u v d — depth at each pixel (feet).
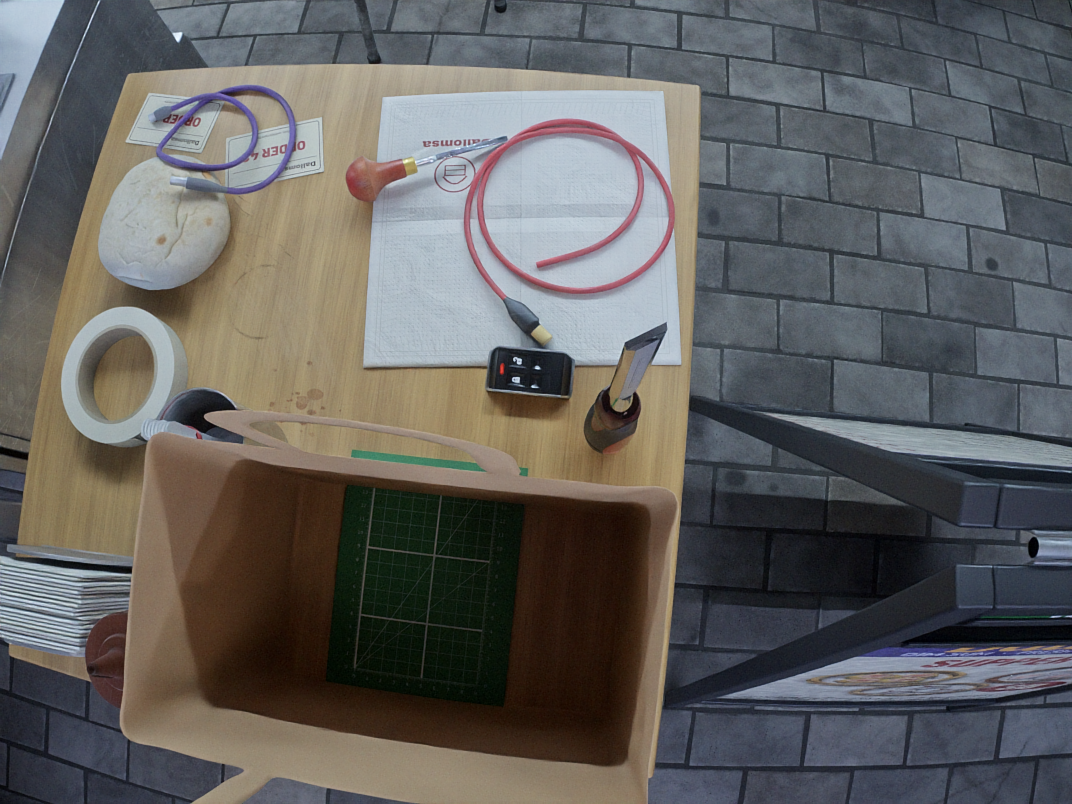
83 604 1.428
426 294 1.931
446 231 1.964
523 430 1.860
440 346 1.903
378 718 1.443
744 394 4.388
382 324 1.918
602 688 1.733
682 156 1.994
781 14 4.928
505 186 1.985
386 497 1.826
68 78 2.035
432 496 1.823
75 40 1.970
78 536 1.835
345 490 1.843
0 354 1.928
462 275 1.939
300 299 1.944
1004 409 4.325
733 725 4.022
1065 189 4.620
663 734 4.026
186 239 1.852
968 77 4.808
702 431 4.356
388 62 4.909
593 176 1.984
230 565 1.425
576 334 1.899
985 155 4.673
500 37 4.927
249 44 5.004
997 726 3.934
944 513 1.238
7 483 4.410
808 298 4.504
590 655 1.750
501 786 1.102
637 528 1.570
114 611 1.559
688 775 3.971
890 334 4.439
